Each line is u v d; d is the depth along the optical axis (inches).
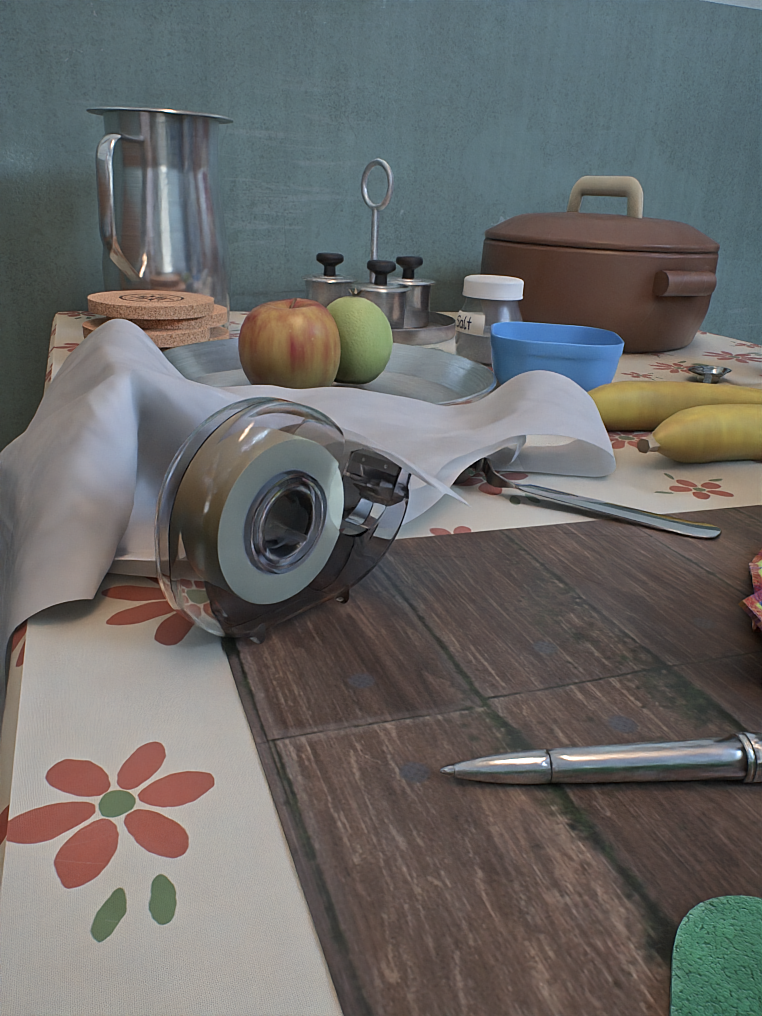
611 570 13.11
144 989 5.94
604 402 20.55
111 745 8.48
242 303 38.80
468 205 40.79
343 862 7.13
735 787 8.31
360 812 7.71
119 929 6.40
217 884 6.86
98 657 10.03
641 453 19.49
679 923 6.70
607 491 16.78
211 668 9.92
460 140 39.51
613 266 30.80
